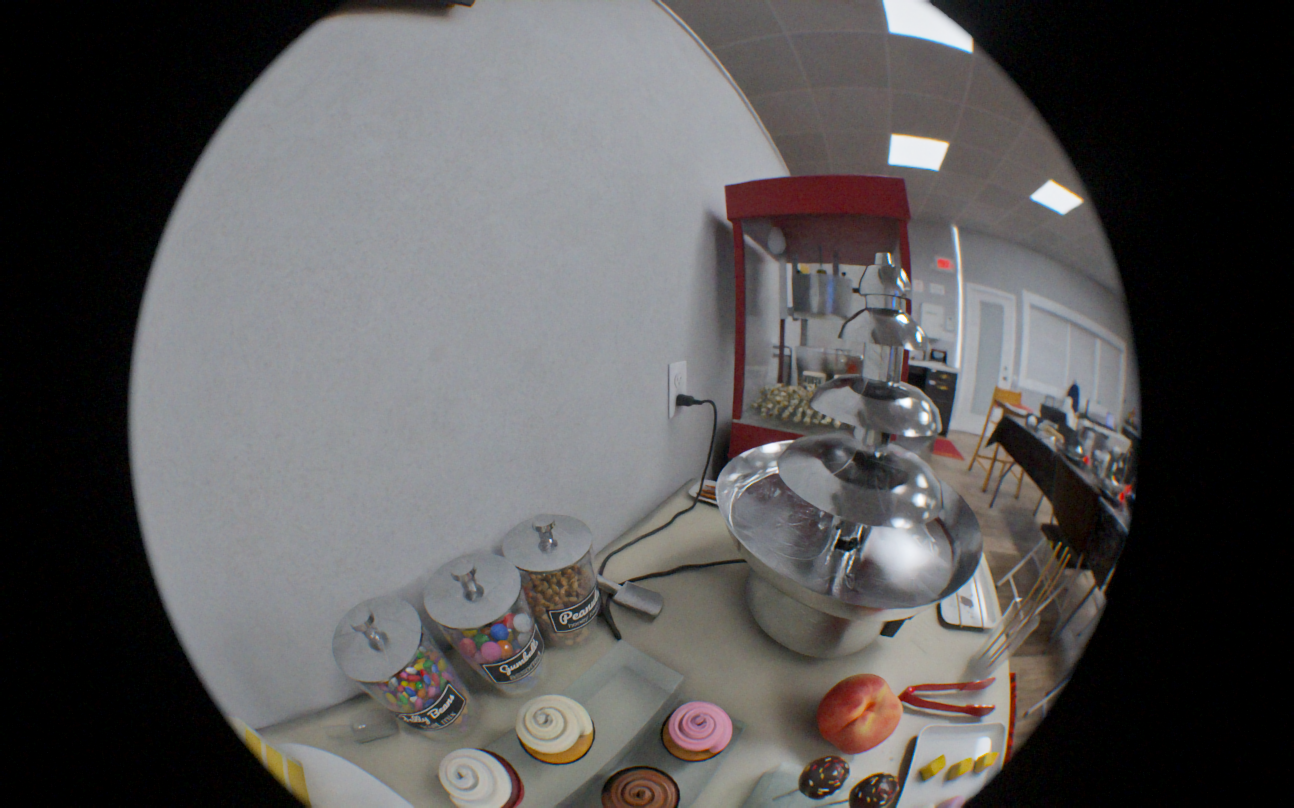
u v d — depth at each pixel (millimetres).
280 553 132
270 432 132
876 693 143
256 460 119
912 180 1608
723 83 642
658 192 485
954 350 2612
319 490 176
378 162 151
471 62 158
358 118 106
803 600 201
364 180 149
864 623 216
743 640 314
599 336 440
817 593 179
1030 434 770
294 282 129
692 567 454
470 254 265
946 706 98
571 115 299
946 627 211
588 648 318
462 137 207
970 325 2337
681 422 681
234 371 93
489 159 243
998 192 812
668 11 328
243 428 106
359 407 206
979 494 1412
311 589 155
